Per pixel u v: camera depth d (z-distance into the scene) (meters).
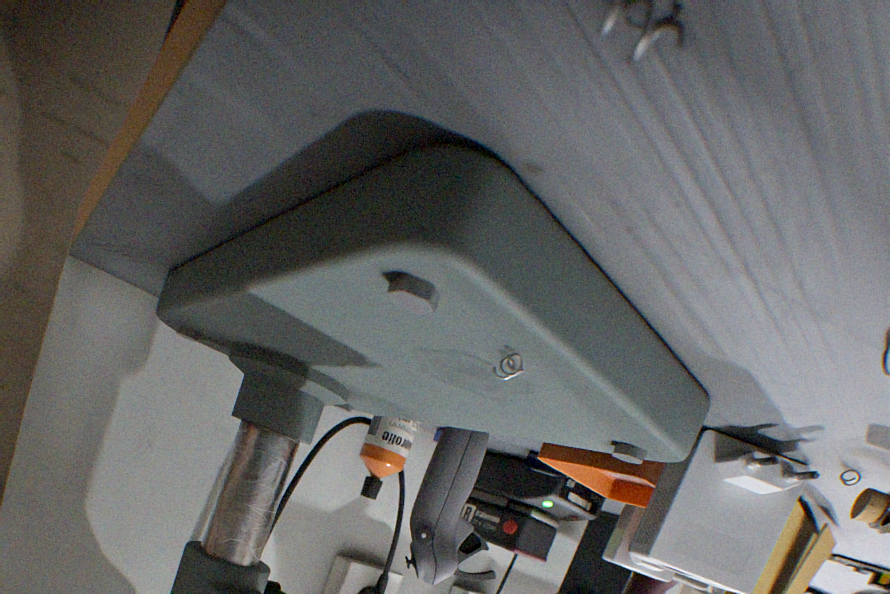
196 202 0.220
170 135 0.173
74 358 0.410
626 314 0.174
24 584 0.446
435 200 0.131
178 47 0.152
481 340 0.180
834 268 0.123
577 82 0.101
